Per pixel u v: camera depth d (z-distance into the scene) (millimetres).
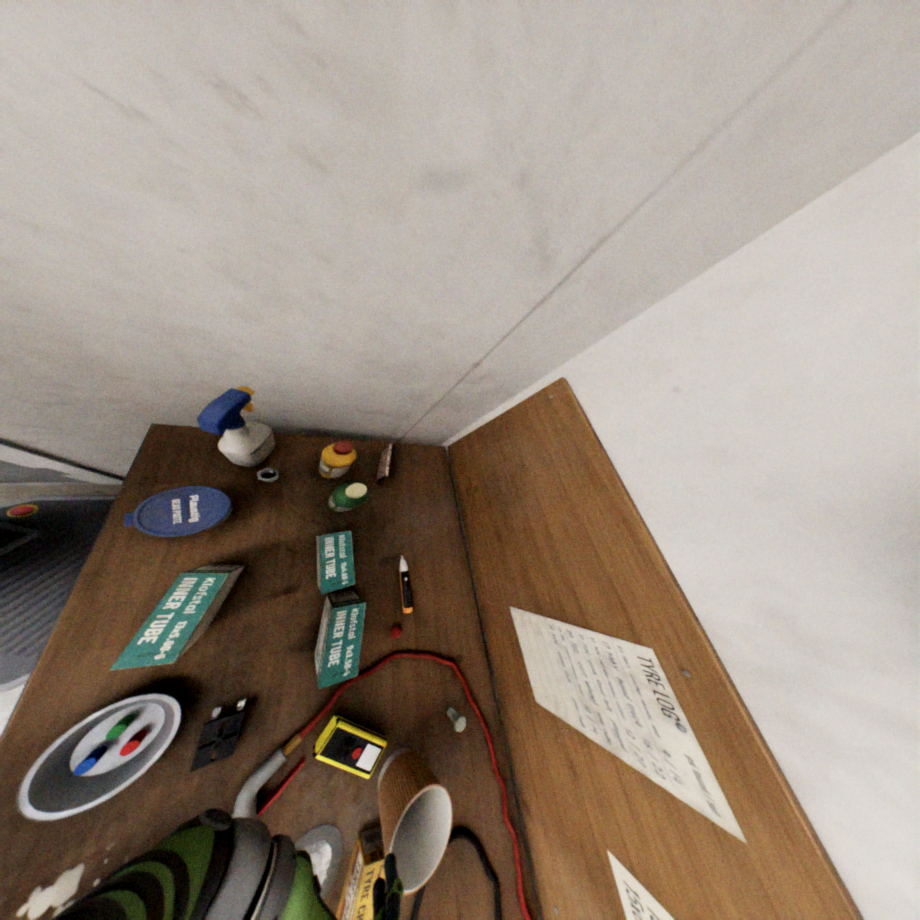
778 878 226
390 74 154
